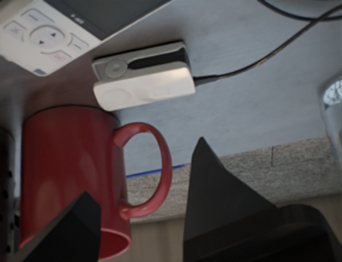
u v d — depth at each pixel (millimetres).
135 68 344
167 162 381
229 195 123
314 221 101
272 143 492
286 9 334
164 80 341
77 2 266
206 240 109
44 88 377
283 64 385
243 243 104
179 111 425
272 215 104
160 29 337
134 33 337
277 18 340
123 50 351
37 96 384
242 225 107
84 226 190
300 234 102
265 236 103
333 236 106
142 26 333
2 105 389
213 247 107
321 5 334
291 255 103
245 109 434
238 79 395
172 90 350
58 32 283
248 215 108
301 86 413
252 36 353
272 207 106
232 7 327
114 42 343
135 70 342
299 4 331
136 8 275
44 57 300
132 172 511
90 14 275
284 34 355
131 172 511
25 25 276
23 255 164
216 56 368
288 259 102
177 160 499
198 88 400
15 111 398
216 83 396
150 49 348
